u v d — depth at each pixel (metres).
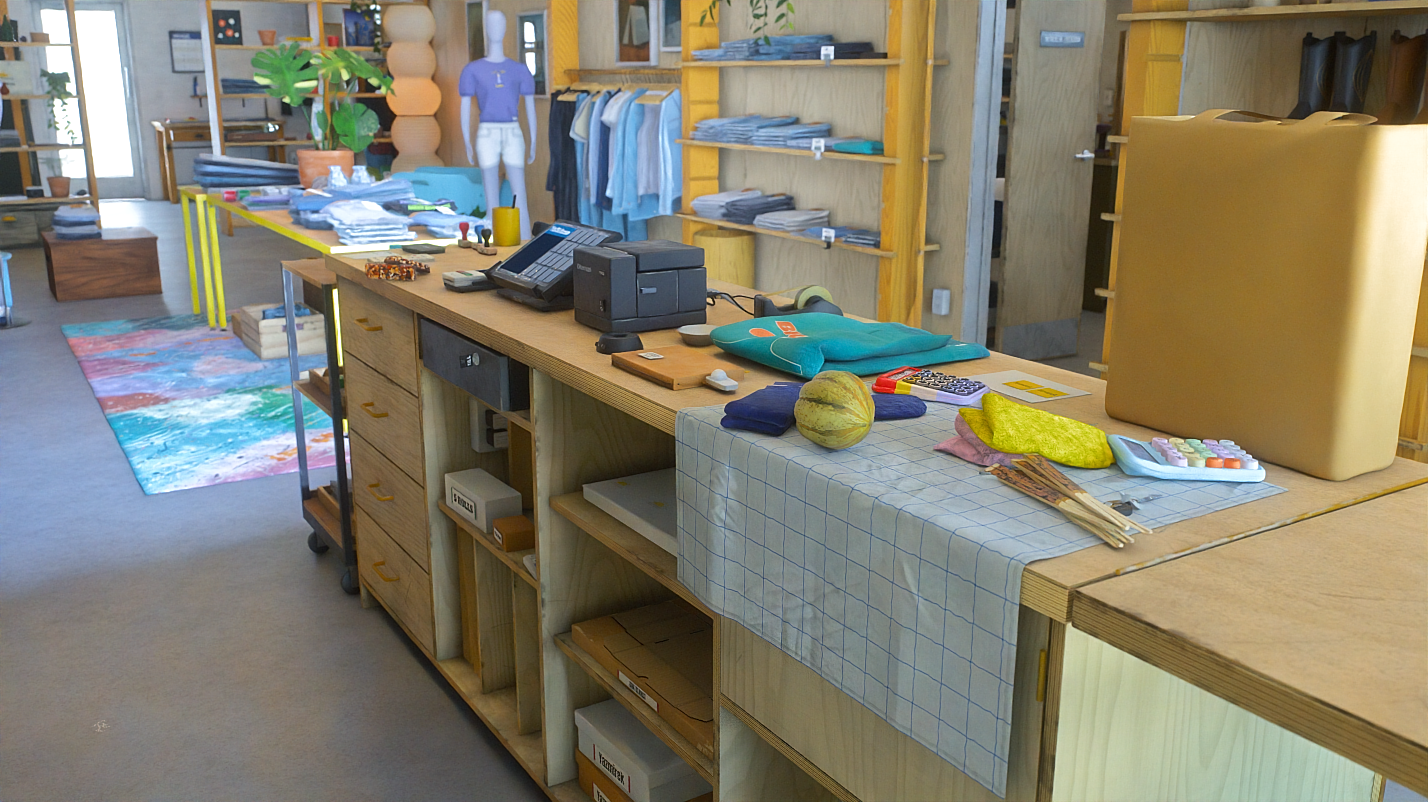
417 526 2.742
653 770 2.037
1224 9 3.995
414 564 2.801
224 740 2.613
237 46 10.404
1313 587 1.067
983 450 1.388
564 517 2.162
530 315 2.262
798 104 6.659
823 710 1.455
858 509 1.303
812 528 1.383
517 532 2.369
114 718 2.701
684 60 6.907
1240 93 4.416
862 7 6.106
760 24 6.859
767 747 1.735
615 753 2.111
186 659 2.974
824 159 6.530
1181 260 1.466
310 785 2.449
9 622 3.171
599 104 7.651
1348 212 1.285
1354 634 0.977
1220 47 4.459
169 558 3.593
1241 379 1.421
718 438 1.531
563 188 8.274
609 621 2.186
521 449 2.572
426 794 2.420
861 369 1.801
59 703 2.764
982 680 1.172
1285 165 1.335
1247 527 1.209
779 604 1.457
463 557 2.658
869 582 1.304
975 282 5.772
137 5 13.275
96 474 4.343
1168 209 1.473
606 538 1.958
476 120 10.594
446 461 2.660
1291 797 1.383
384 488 2.928
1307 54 3.973
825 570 1.370
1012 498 1.287
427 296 2.452
